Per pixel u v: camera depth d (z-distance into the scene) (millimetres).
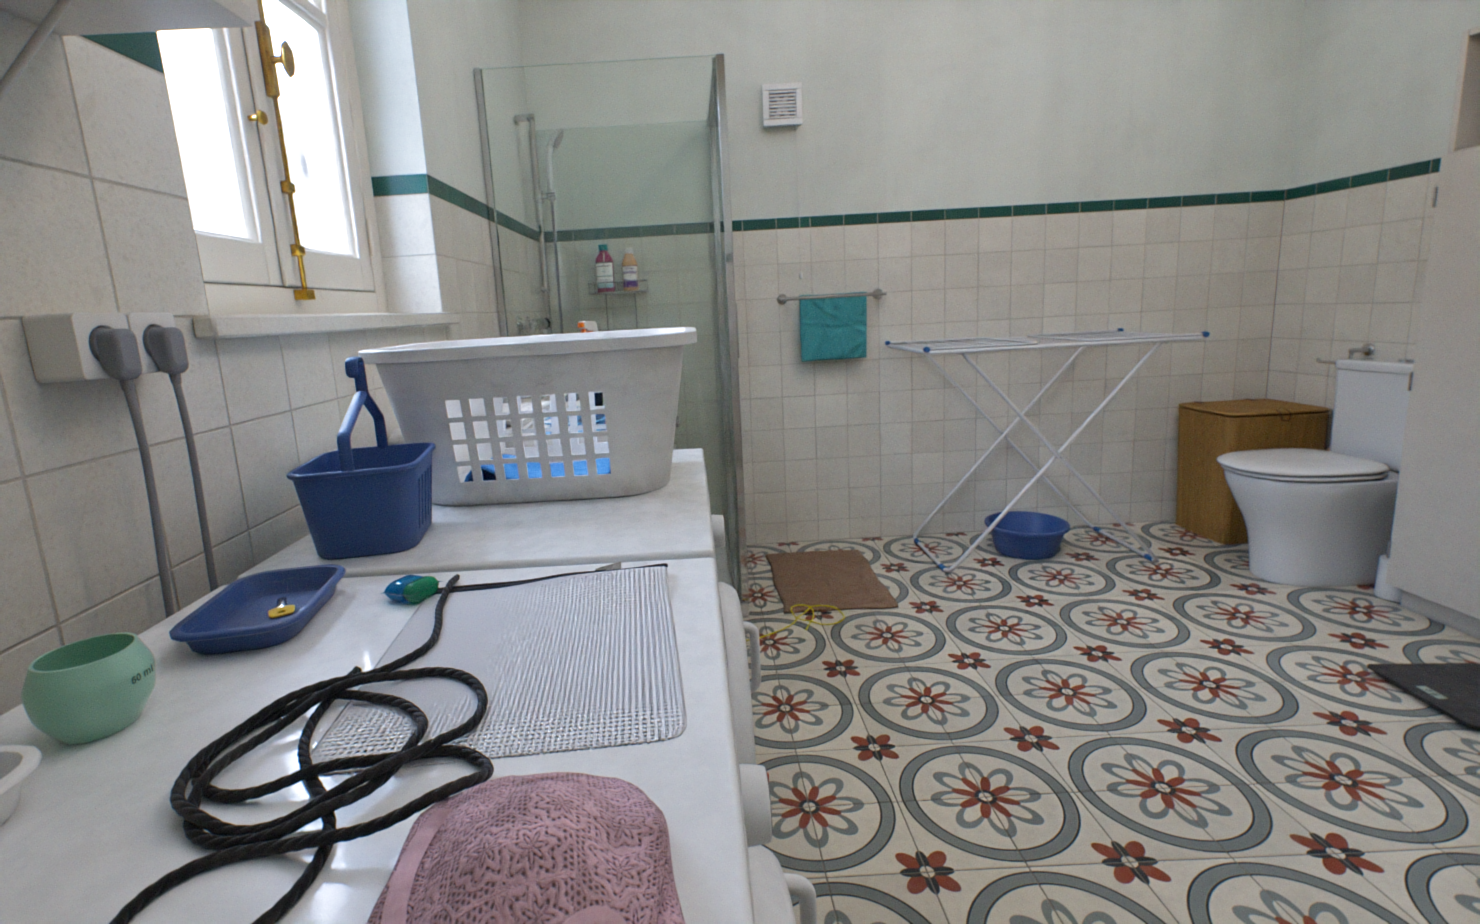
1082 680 2026
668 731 456
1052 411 3249
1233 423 2899
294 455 1109
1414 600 2327
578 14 2925
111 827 399
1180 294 3157
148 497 733
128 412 789
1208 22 2954
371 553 841
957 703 1947
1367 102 2703
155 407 829
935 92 2993
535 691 514
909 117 3011
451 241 1917
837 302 3078
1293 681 1968
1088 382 3226
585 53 2952
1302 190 2998
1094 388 3231
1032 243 3111
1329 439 2938
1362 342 2773
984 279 3137
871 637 2358
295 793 417
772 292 3140
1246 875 1341
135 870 365
